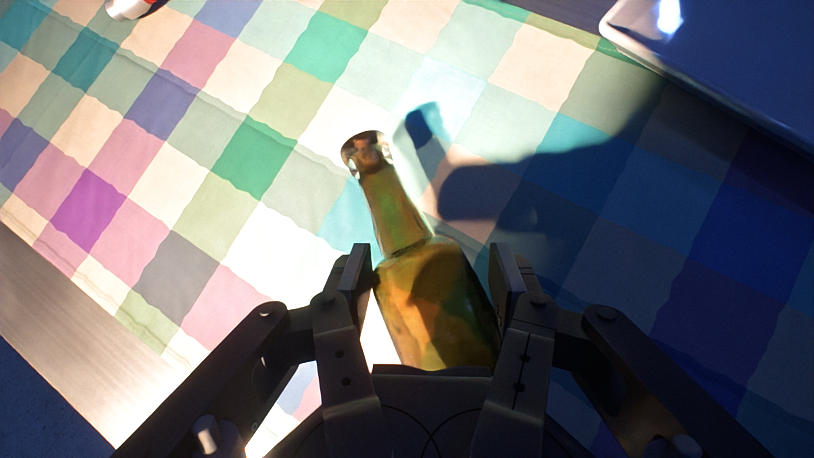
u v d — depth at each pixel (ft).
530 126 0.744
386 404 0.282
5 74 1.039
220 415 0.299
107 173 0.900
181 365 0.758
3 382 4.203
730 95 0.605
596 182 0.697
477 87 0.783
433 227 0.731
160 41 0.967
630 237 0.666
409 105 0.801
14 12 1.092
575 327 0.365
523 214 0.707
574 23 0.780
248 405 0.333
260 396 0.366
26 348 0.832
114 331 0.804
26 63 1.035
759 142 0.662
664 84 0.715
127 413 0.757
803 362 0.582
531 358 0.291
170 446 0.257
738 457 0.232
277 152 0.831
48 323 0.837
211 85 0.906
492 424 0.234
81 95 0.972
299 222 0.784
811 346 0.585
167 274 0.810
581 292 0.659
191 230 0.824
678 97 0.704
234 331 0.360
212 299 0.778
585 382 0.364
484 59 0.795
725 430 0.248
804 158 0.644
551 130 0.735
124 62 0.971
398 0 0.867
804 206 0.628
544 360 0.289
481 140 0.755
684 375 0.289
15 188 0.940
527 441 0.223
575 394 0.626
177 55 0.946
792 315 0.598
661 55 0.640
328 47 0.871
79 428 3.921
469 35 0.814
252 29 0.923
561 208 0.698
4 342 4.320
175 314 0.785
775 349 0.592
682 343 0.615
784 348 0.590
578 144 0.719
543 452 0.244
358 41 0.860
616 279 0.654
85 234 0.871
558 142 0.727
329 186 0.790
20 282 0.875
